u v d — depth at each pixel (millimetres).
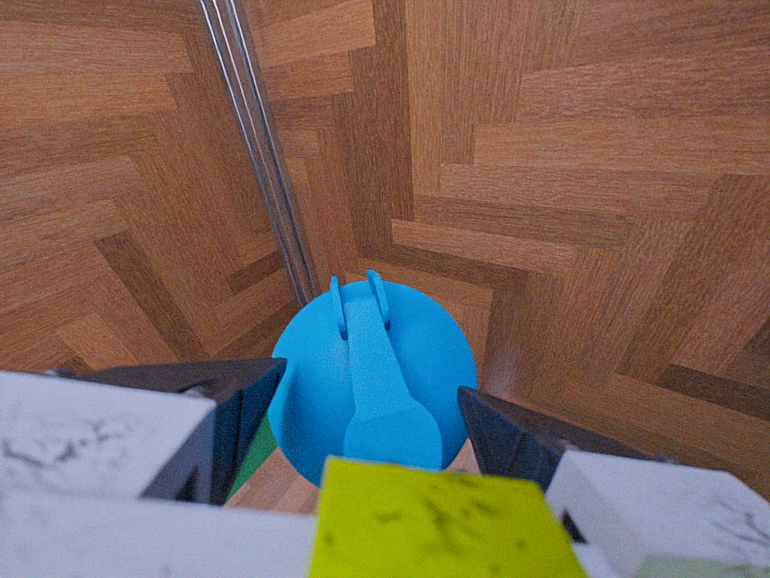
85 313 349
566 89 248
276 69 396
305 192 490
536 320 378
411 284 467
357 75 339
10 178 280
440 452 97
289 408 123
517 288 369
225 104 419
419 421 100
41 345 325
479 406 107
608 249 292
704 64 203
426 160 347
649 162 243
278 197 484
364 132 372
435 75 296
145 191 368
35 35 272
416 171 361
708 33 195
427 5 270
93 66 307
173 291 423
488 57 265
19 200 288
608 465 63
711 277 260
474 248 373
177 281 424
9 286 296
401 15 285
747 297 254
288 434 122
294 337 137
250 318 542
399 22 289
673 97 218
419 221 397
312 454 118
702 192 235
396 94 326
